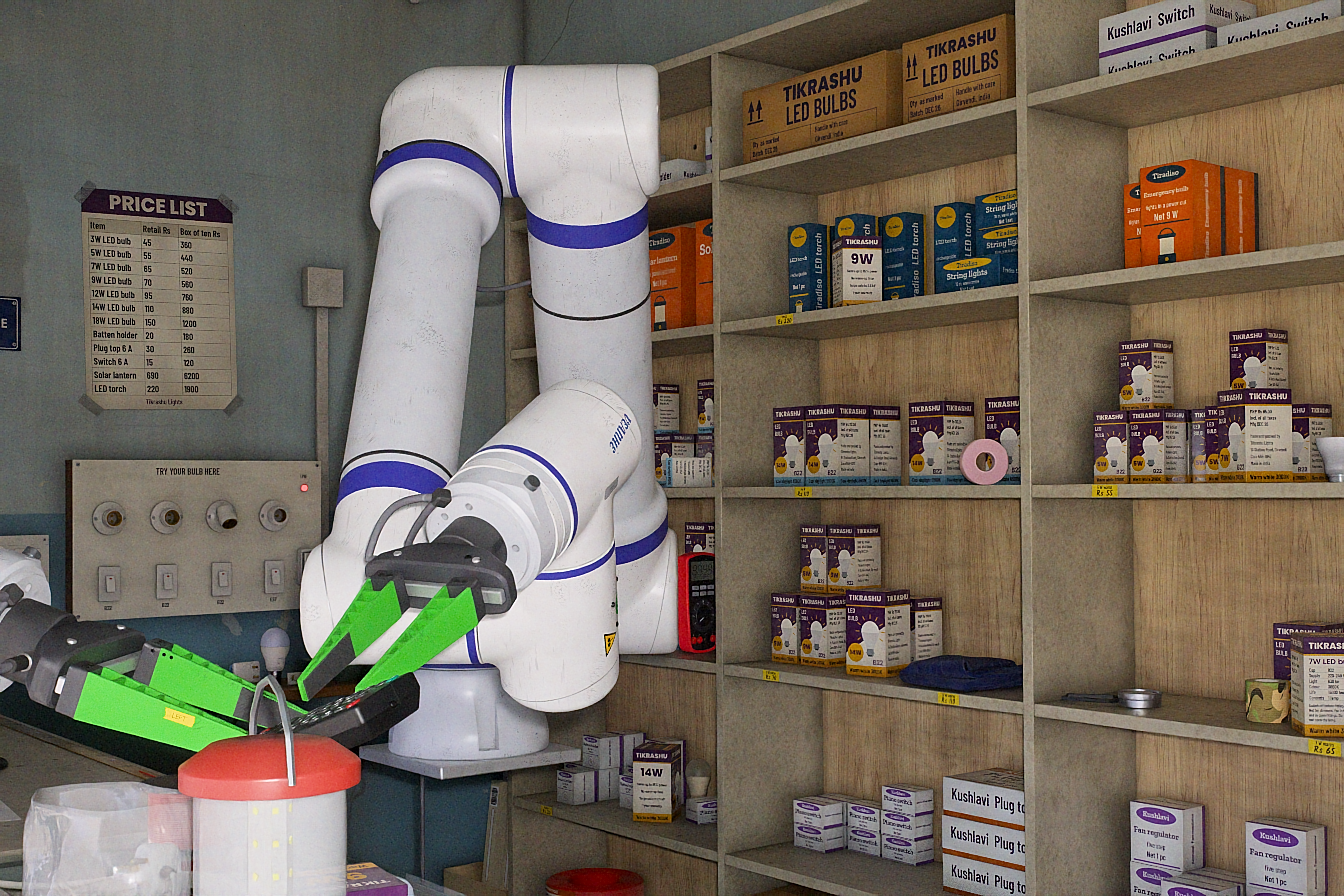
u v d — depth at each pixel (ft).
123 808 5.553
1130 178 7.626
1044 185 7.227
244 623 10.414
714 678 10.024
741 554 8.885
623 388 5.737
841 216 8.639
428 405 4.488
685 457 9.800
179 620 10.141
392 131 5.153
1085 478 7.375
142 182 10.045
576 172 5.228
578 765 10.443
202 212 10.285
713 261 8.863
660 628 6.278
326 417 10.765
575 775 10.142
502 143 5.172
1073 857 7.265
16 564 3.180
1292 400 6.964
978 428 8.354
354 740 2.932
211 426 10.299
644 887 10.576
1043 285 7.083
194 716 3.009
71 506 9.613
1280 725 6.406
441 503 3.695
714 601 9.471
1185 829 7.153
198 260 10.263
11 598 3.105
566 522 3.811
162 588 9.898
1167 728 6.572
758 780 8.931
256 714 2.675
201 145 10.294
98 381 9.845
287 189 10.665
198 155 10.280
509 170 5.225
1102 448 7.262
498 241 11.708
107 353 9.883
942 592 8.543
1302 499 6.925
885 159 8.291
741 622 8.875
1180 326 7.406
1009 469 7.848
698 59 8.993
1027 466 7.139
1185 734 6.505
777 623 8.878
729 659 8.814
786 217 9.151
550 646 4.112
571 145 5.171
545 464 3.809
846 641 8.262
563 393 4.095
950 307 7.638
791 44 8.700
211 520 10.098
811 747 9.193
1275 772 7.017
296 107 10.717
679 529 10.309
